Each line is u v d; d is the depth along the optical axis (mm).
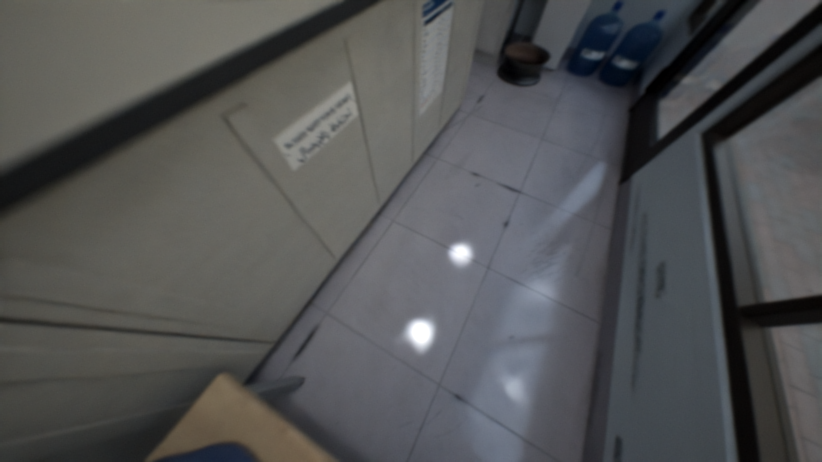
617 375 860
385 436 850
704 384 606
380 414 881
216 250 519
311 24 463
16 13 217
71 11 240
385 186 1176
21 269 292
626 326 925
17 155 249
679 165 1070
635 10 1872
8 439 355
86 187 313
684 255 832
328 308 1064
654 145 1336
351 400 899
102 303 378
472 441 851
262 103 467
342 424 862
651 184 1196
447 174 1496
